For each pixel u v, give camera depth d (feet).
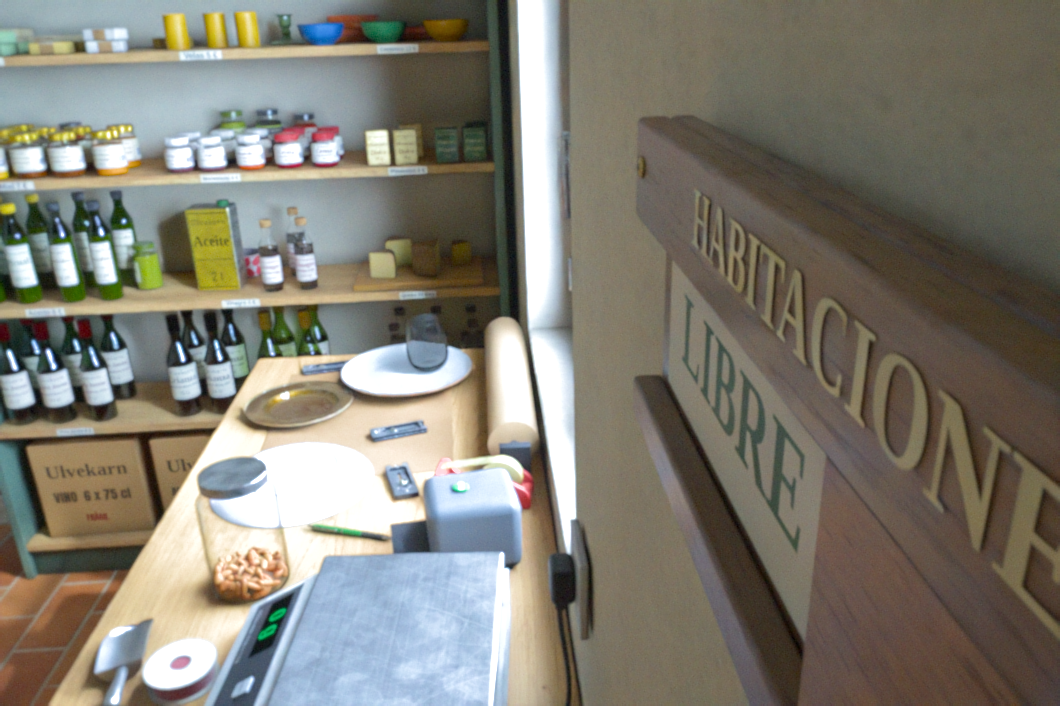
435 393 5.658
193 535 4.196
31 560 8.524
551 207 5.624
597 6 1.921
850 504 0.486
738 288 0.644
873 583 0.461
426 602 3.136
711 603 0.781
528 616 3.569
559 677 3.241
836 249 0.470
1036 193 0.435
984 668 0.358
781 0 0.787
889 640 0.445
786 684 0.626
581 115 2.290
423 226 8.553
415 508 4.366
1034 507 0.301
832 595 0.519
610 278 1.947
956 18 0.501
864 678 0.478
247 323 8.810
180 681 3.158
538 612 3.591
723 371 0.844
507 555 3.800
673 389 1.082
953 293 0.391
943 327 0.361
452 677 2.781
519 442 4.474
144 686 3.258
